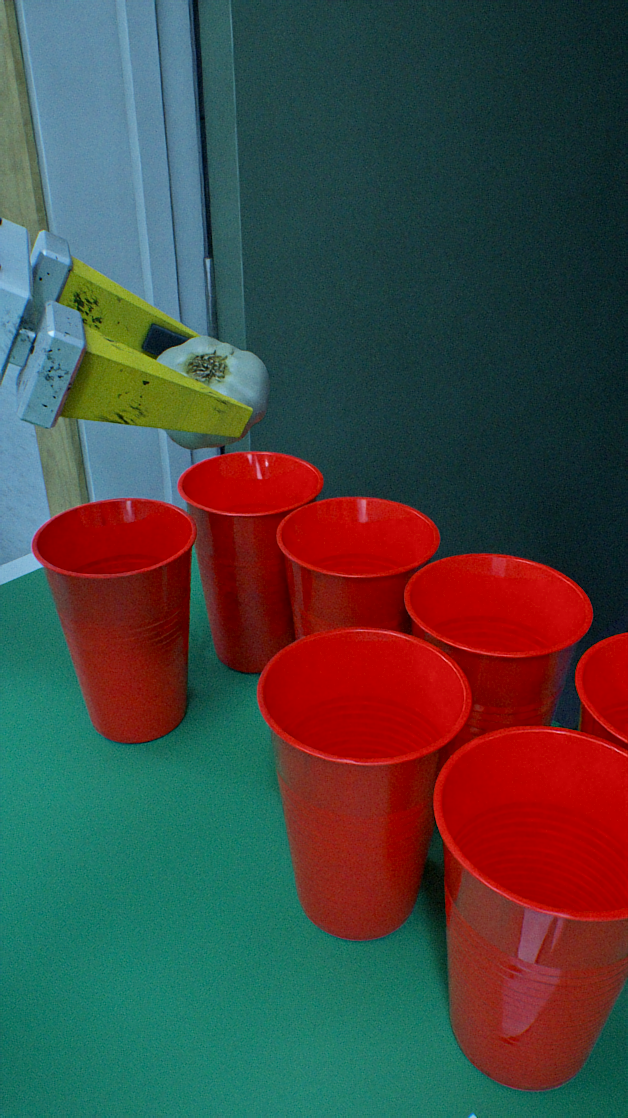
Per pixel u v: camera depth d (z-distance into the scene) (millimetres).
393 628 507
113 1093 374
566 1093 373
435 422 1073
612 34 1041
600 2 1002
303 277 831
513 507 1295
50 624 672
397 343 966
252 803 515
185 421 308
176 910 452
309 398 898
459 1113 367
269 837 493
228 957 429
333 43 757
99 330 346
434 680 421
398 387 996
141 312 346
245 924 445
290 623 604
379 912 422
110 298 340
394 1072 381
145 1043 393
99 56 660
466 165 940
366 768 358
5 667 627
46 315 272
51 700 595
